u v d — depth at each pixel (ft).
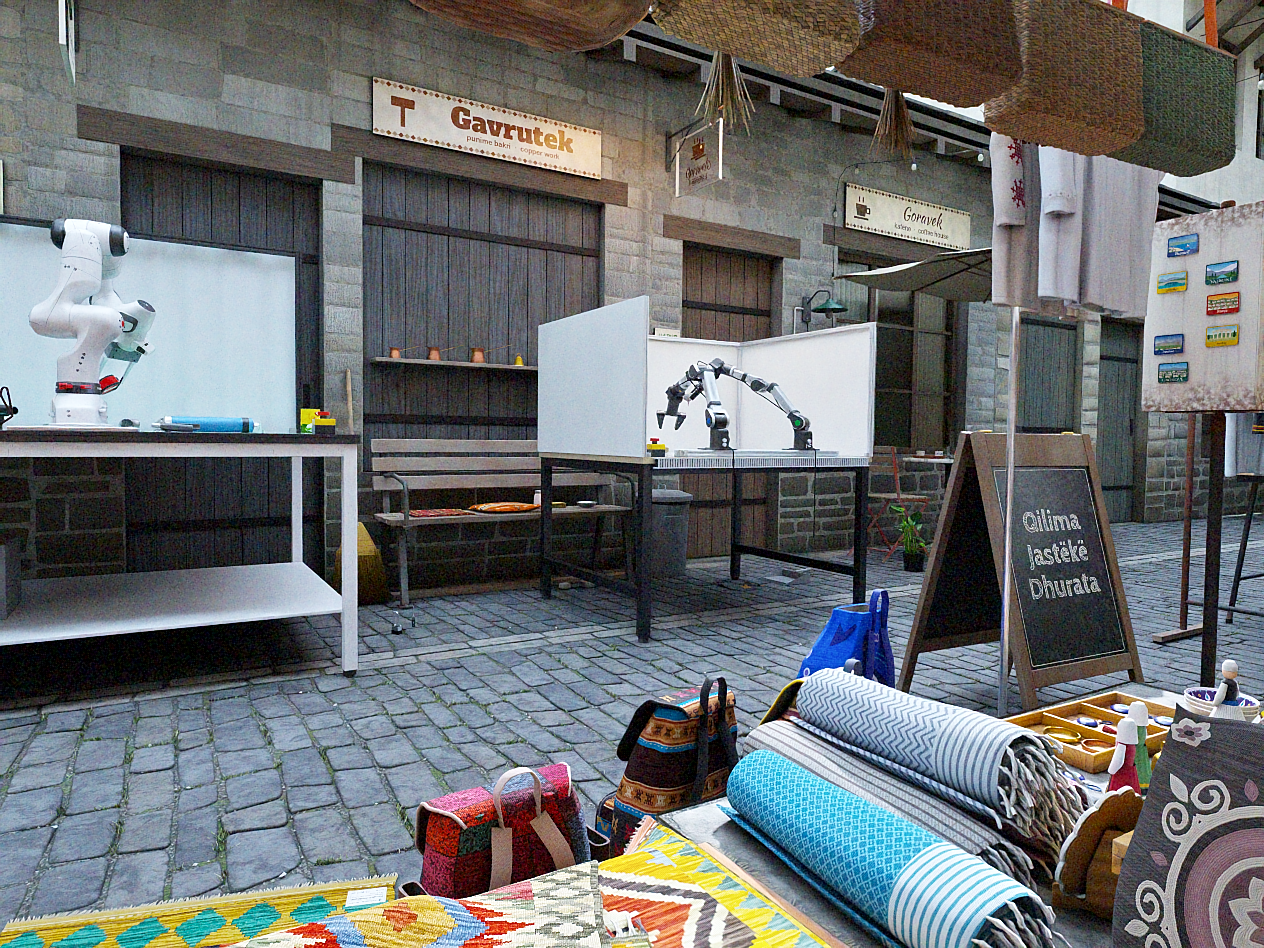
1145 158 4.070
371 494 14.332
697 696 4.963
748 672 9.671
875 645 6.452
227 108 12.887
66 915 4.655
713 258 18.586
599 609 13.127
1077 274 5.769
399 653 10.309
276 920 4.598
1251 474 12.086
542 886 3.413
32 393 11.093
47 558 11.910
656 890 3.422
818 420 14.061
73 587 10.458
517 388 15.968
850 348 13.382
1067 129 3.533
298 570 11.964
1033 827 3.455
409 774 6.646
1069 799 3.732
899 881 3.031
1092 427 26.357
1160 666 10.149
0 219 10.717
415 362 14.361
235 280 12.322
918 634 8.572
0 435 7.525
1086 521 8.356
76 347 8.116
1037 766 3.491
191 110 12.624
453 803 4.032
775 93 16.905
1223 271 6.471
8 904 4.754
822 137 19.602
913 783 3.855
